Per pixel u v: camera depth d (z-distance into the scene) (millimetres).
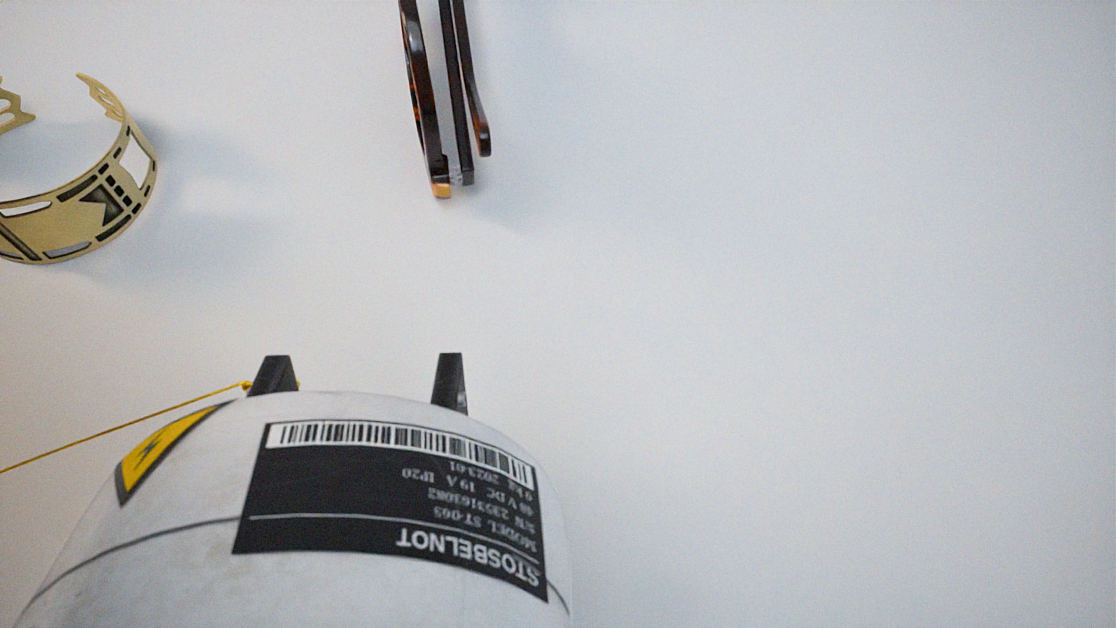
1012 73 247
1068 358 216
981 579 197
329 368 216
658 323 220
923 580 197
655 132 240
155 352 218
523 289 224
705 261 226
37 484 206
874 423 210
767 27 253
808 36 252
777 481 205
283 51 251
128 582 91
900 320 220
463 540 100
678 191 233
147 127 242
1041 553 199
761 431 210
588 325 220
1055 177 234
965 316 220
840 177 235
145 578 91
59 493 205
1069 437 209
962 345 217
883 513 203
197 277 225
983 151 237
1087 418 210
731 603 196
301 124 242
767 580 197
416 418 116
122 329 220
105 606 89
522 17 255
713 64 248
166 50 251
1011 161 236
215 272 226
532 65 248
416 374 216
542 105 244
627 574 198
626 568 199
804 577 198
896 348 217
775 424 210
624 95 245
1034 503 203
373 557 94
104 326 221
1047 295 222
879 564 198
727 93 245
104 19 256
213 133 241
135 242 229
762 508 203
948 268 225
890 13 254
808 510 203
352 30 253
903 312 221
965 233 229
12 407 213
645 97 244
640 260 226
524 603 100
